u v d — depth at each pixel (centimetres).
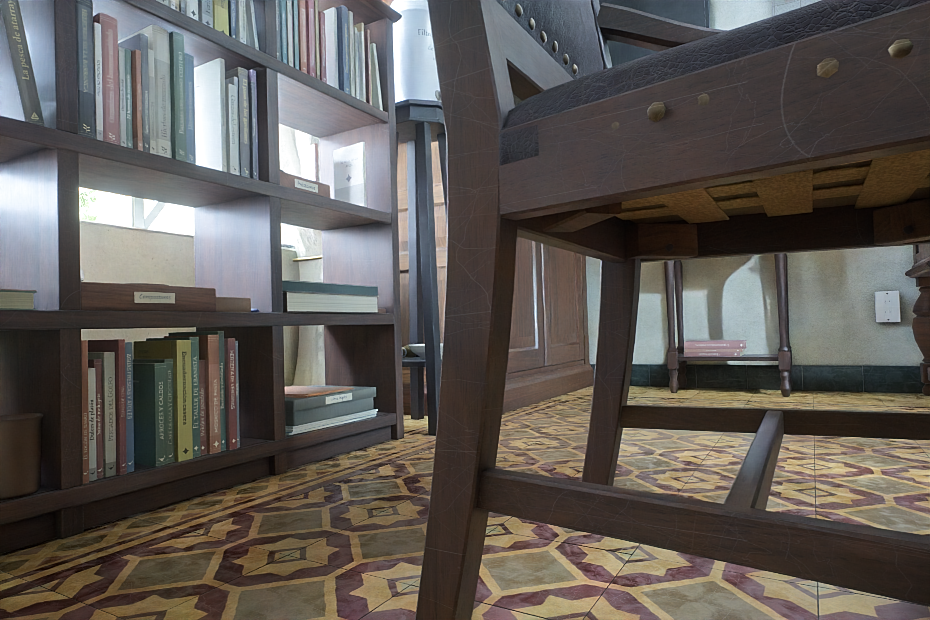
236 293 124.3
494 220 44.0
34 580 70.6
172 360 102.1
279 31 124.9
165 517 93.2
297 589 65.6
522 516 42.9
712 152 34.0
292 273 189.6
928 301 205.8
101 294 91.8
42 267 87.9
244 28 118.1
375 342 156.2
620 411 78.8
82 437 88.4
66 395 85.7
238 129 115.9
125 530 87.5
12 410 92.4
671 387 234.6
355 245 160.0
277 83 122.4
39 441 84.4
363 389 143.7
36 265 88.8
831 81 30.2
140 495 96.1
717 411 74.6
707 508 35.0
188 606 62.3
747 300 244.0
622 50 268.2
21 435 81.7
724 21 249.3
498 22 47.4
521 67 53.1
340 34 143.2
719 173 33.7
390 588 65.0
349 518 89.8
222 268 126.7
